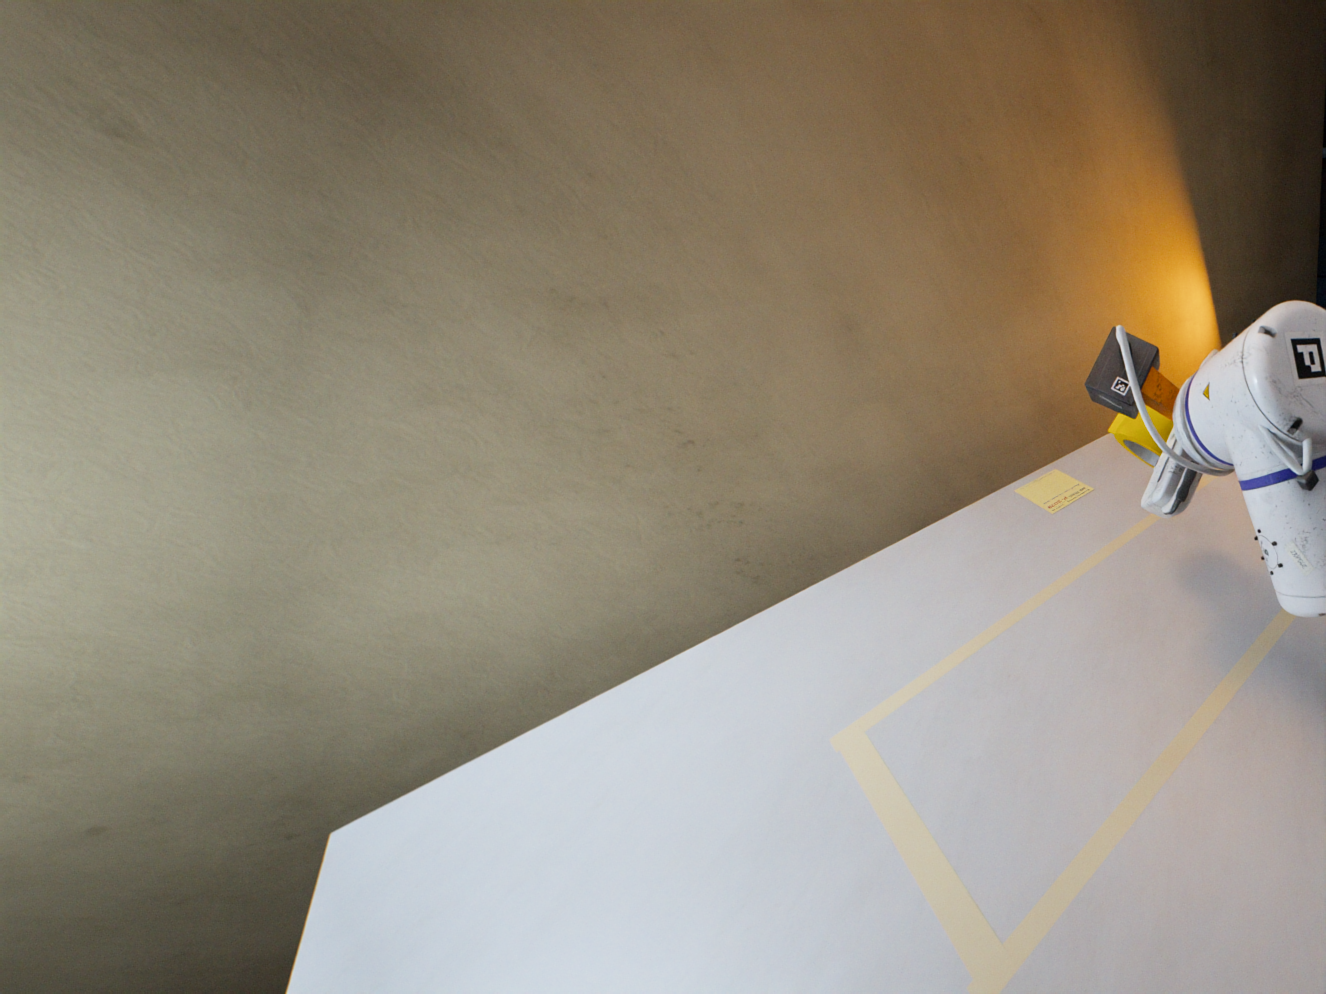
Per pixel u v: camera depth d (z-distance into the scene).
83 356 0.377
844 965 0.368
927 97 0.739
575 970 0.371
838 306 0.744
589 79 0.507
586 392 0.580
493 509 0.556
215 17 0.372
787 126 0.633
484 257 0.496
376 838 0.452
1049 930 0.381
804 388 0.747
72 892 0.446
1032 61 0.837
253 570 0.459
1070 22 0.864
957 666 0.588
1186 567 0.718
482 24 0.453
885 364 0.824
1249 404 0.283
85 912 0.454
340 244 0.438
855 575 0.727
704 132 0.580
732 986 0.361
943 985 0.357
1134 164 1.076
